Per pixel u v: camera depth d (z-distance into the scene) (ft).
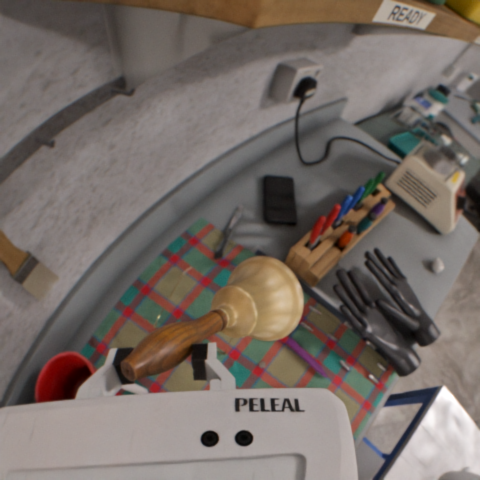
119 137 0.581
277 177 1.491
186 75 0.489
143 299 1.368
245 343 1.560
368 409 1.805
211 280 1.477
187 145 0.933
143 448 0.352
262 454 0.390
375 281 1.790
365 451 3.860
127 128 0.568
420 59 1.175
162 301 1.403
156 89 0.472
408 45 0.872
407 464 1.818
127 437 0.354
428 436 1.860
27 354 0.998
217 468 0.373
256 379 1.590
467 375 5.730
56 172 0.483
